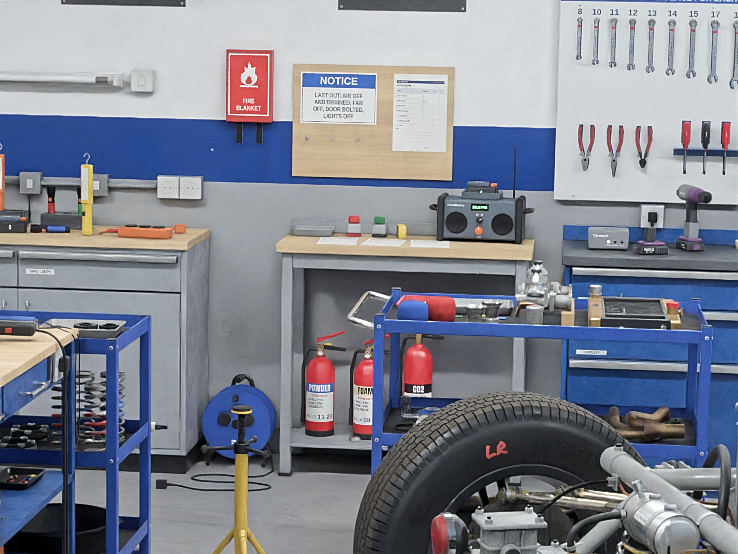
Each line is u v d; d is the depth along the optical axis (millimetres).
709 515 2848
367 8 7333
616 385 6964
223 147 7471
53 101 7516
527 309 5612
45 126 7534
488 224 7203
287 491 7010
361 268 7098
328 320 7525
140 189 7530
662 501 2893
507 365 7476
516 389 7100
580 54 7245
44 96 7517
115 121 7502
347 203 7451
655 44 7211
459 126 7363
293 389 7528
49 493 4964
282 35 7385
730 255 6991
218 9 7397
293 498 6911
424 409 6063
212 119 7460
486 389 7498
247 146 7461
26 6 7474
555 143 7334
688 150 7250
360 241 7197
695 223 7100
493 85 7328
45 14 7471
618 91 7250
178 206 7523
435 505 3368
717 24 7176
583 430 3415
